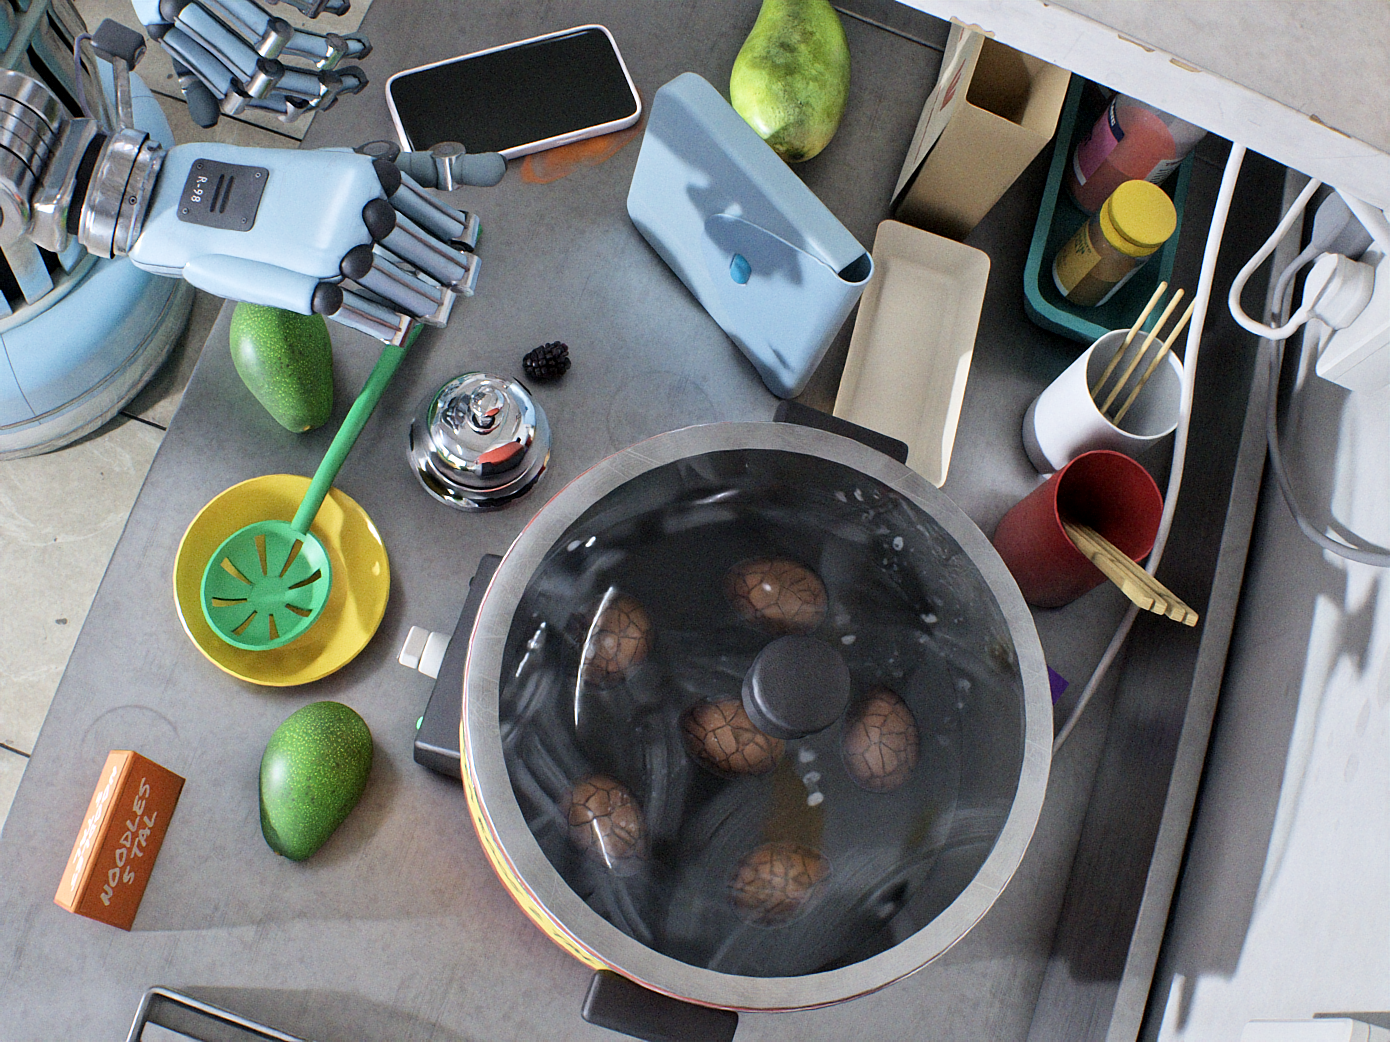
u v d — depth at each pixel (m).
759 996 0.685
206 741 0.855
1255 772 0.801
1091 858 0.899
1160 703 0.884
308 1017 0.823
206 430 0.905
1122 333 0.919
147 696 0.856
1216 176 1.085
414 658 0.836
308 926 0.837
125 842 0.800
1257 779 0.796
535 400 0.908
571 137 0.989
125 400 1.723
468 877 0.860
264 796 0.815
